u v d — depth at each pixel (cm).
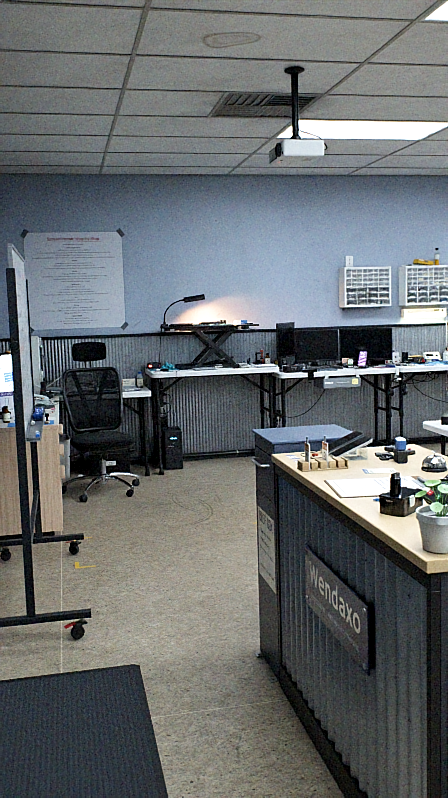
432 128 571.0
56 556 481.4
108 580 436.3
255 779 250.2
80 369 660.3
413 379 800.5
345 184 772.0
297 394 783.3
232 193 750.2
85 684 314.6
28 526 350.0
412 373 806.8
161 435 759.8
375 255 786.4
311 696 272.5
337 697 244.5
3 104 470.6
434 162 715.4
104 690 309.2
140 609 393.1
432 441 818.3
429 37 373.0
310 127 555.2
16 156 629.9
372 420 803.5
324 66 413.6
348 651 227.8
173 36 360.7
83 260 728.0
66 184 718.1
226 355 719.3
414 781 190.8
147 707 296.7
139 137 572.6
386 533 193.9
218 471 712.6
